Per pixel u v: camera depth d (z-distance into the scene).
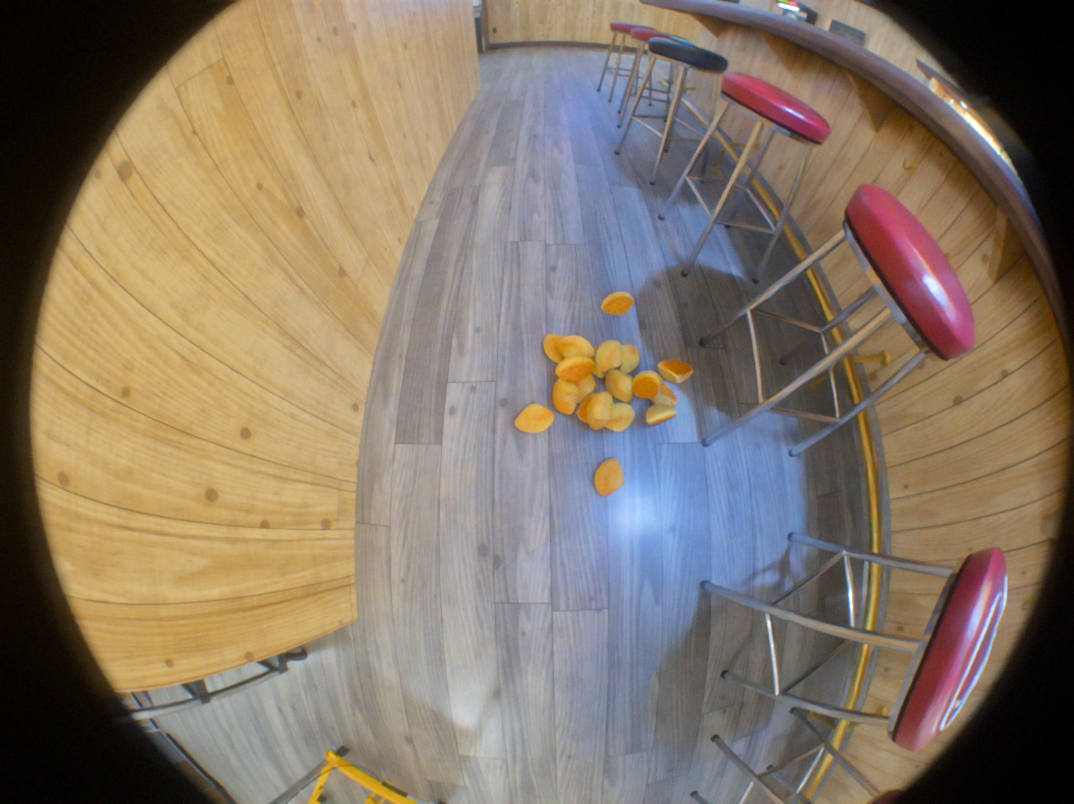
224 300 0.350
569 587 0.773
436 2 0.581
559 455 0.885
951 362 0.423
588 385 0.900
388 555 0.785
